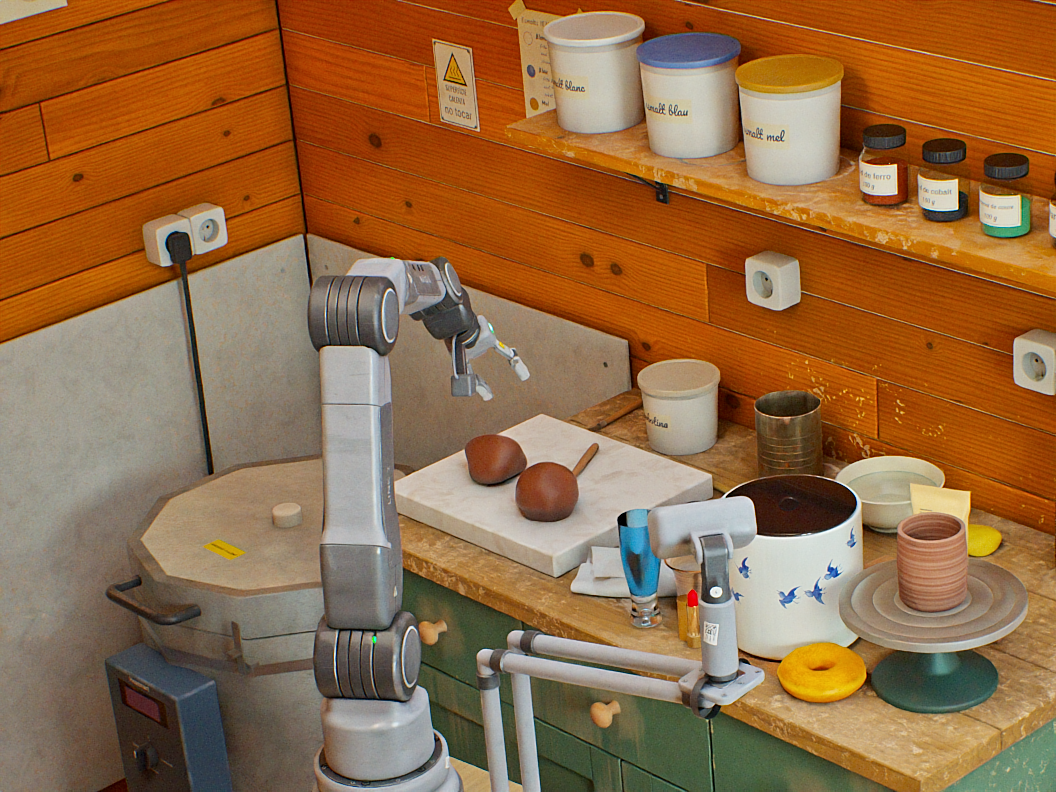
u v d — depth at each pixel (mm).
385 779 2820
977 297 3438
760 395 3812
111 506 4343
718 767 3270
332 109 4313
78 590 4344
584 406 4083
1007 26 3240
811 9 3465
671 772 3345
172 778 3994
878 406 3645
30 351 4150
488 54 3976
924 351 3543
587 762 3471
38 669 4333
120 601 3923
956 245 3170
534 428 3811
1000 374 3458
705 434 3775
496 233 4119
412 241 4285
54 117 4085
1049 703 3122
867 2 3390
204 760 3964
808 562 3168
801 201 3339
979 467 3547
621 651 2541
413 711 2813
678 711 3288
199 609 3892
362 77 4223
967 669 3150
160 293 4292
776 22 3523
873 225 3246
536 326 4097
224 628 3900
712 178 3438
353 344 2714
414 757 2825
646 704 3331
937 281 3479
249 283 4413
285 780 4002
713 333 3837
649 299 3912
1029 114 3265
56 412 4216
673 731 3310
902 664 3168
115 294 4256
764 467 3661
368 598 2758
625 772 3417
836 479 3534
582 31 3606
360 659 2771
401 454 4494
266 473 4231
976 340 3467
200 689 3921
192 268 4348
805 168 3382
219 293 4375
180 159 4271
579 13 3678
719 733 3244
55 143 4099
